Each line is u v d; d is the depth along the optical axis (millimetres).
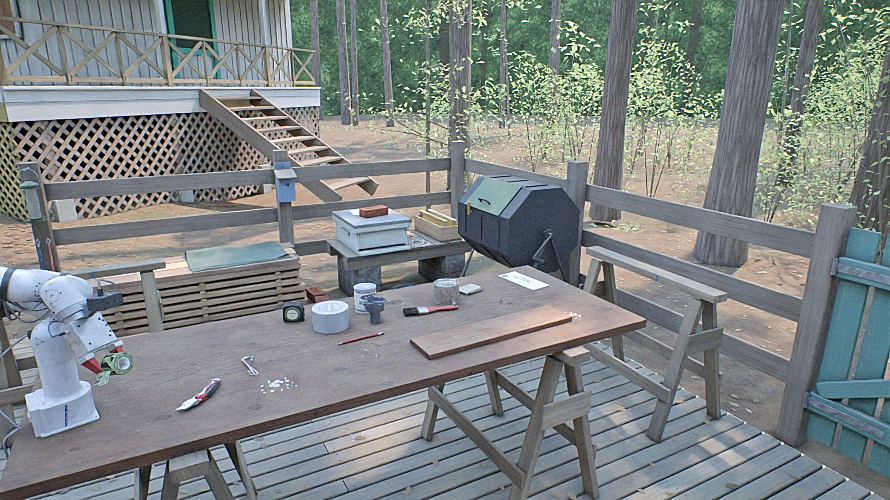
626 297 3549
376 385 1638
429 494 2288
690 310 2543
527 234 3293
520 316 2087
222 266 3745
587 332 1996
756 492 2303
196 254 3936
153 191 4042
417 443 2616
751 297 2790
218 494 1457
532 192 3231
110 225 3965
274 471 2424
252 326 2040
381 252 4166
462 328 1982
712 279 2975
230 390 1609
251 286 3833
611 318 2118
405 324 2060
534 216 3284
